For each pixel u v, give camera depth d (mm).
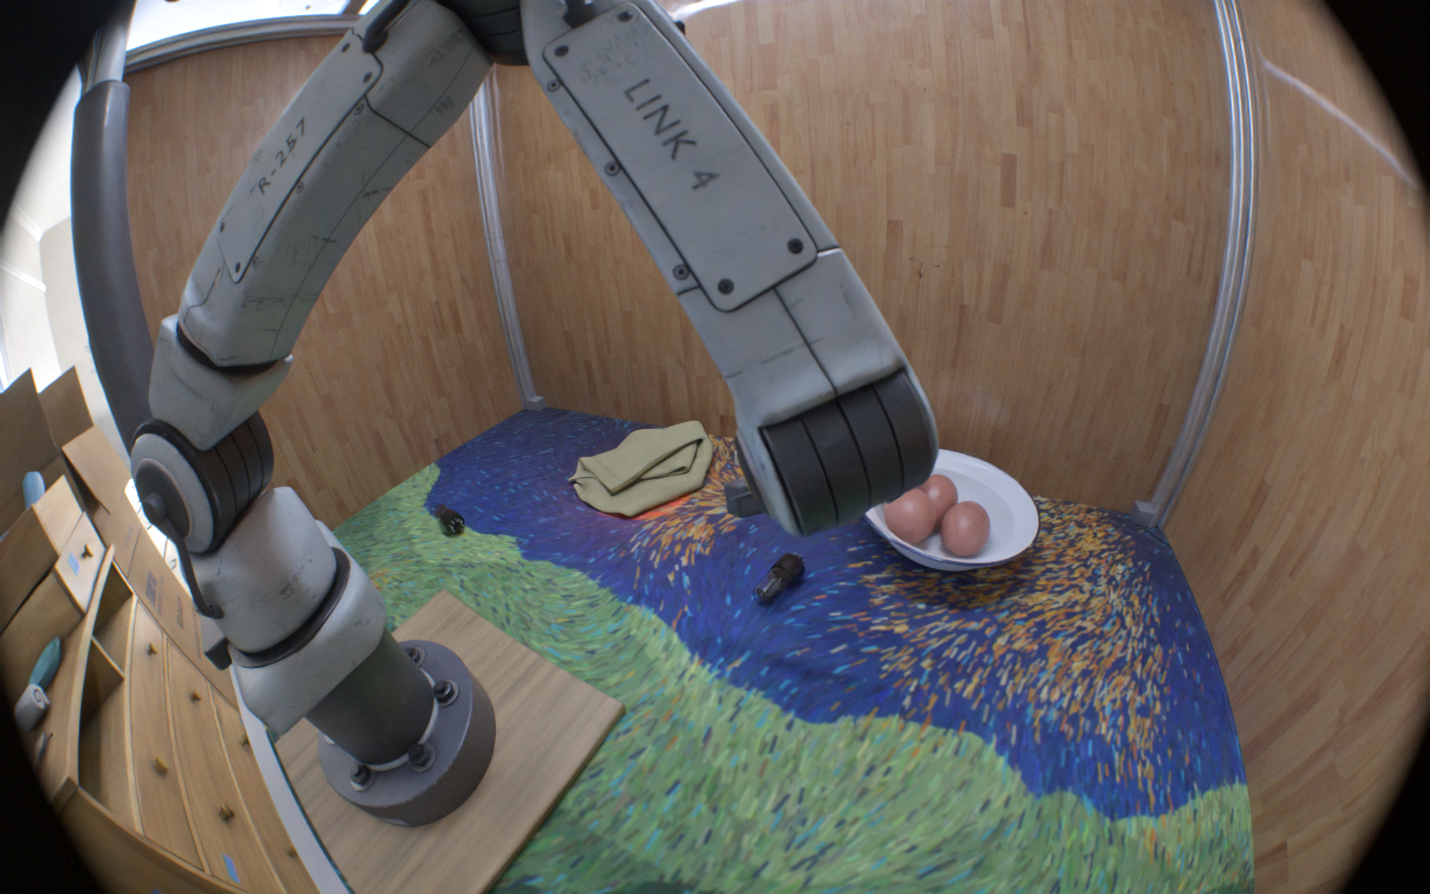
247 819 325
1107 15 184
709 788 265
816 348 110
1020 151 345
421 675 263
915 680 329
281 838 386
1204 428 337
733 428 734
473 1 72
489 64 107
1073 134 300
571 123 92
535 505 602
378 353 596
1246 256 218
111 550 317
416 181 561
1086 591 372
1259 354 226
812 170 472
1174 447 391
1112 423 435
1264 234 180
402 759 214
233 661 130
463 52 91
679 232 101
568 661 371
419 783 204
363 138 87
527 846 216
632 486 621
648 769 280
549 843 221
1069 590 379
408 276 612
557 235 693
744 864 212
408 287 618
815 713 315
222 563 119
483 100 588
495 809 230
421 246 617
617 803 254
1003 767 241
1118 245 336
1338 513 102
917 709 304
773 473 115
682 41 86
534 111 575
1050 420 481
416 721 231
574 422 851
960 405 537
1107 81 238
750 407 114
